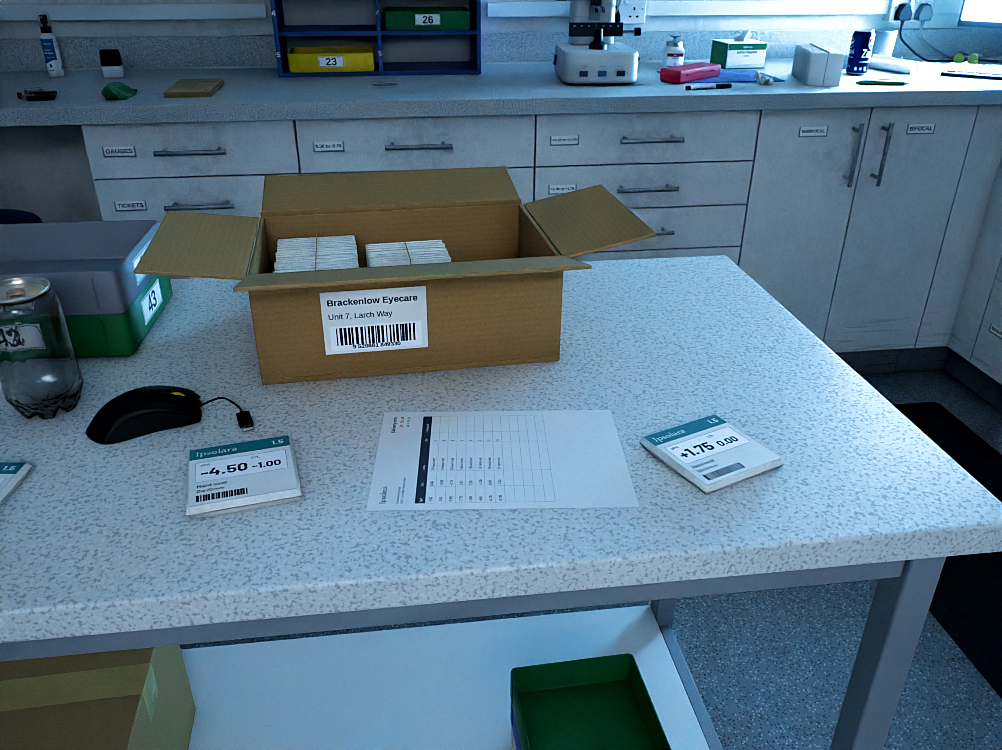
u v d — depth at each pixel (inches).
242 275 29.85
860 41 92.36
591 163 84.97
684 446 27.14
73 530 23.84
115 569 22.37
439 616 24.80
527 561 22.71
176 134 78.34
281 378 31.64
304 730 46.12
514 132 82.46
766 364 33.31
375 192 38.27
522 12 99.08
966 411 96.99
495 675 49.61
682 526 24.09
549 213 36.28
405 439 28.20
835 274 94.84
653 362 33.44
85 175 102.12
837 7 103.66
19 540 23.44
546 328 32.73
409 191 38.48
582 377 32.27
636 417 29.58
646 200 87.63
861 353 103.52
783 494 25.49
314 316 30.70
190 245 31.87
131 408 28.06
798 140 86.76
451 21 90.94
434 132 81.42
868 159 88.79
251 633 24.14
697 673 62.20
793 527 24.06
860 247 93.64
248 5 94.86
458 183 39.37
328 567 22.47
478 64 93.55
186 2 94.77
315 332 31.00
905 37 106.81
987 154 90.35
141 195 80.53
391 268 29.46
